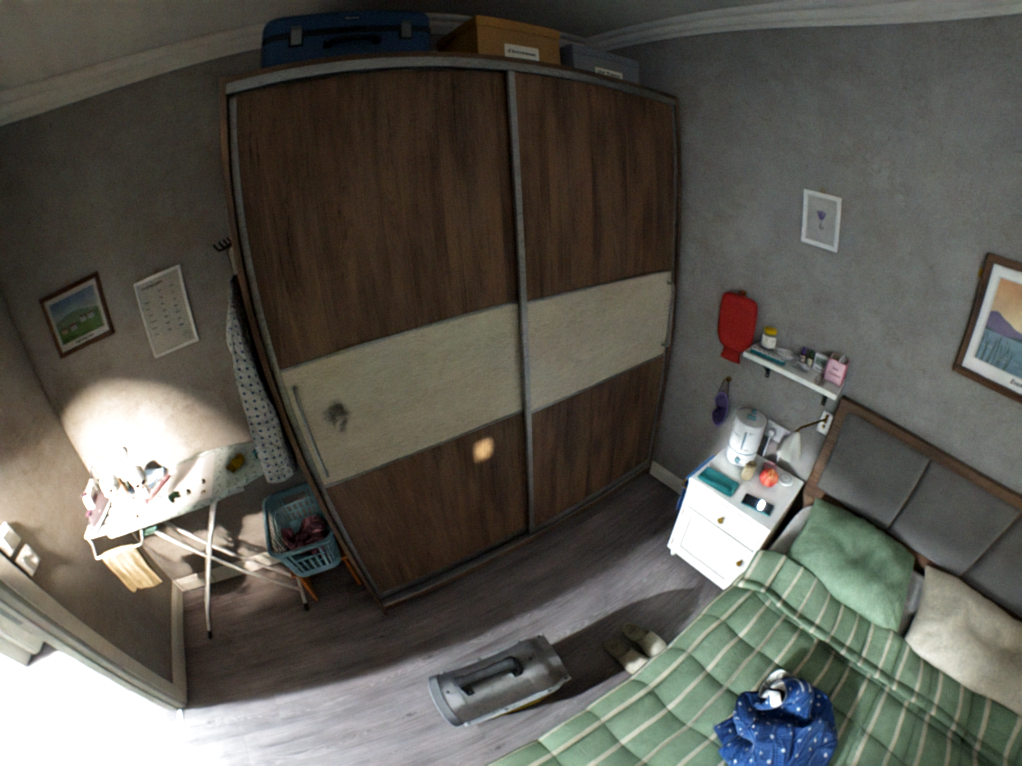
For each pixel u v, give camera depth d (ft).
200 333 4.133
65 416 2.886
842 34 2.026
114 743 1.810
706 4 2.935
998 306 1.671
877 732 1.322
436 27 4.007
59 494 2.414
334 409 3.835
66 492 2.577
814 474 4.442
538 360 4.993
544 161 3.936
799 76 2.830
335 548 5.063
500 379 4.911
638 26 4.146
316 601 5.342
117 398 3.484
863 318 3.427
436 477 4.941
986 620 1.398
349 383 3.835
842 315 3.706
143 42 1.748
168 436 4.192
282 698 3.536
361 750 3.058
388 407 4.194
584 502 6.942
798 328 4.384
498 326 4.596
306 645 4.520
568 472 6.284
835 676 2.021
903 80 1.744
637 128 4.414
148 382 3.788
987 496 1.864
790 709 1.816
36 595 1.446
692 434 6.717
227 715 2.956
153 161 2.806
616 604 5.318
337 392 3.792
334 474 4.095
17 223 1.747
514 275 4.446
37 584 1.530
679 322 6.297
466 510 5.481
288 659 4.204
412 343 4.076
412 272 3.776
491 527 5.944
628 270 5.293
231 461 4.180
